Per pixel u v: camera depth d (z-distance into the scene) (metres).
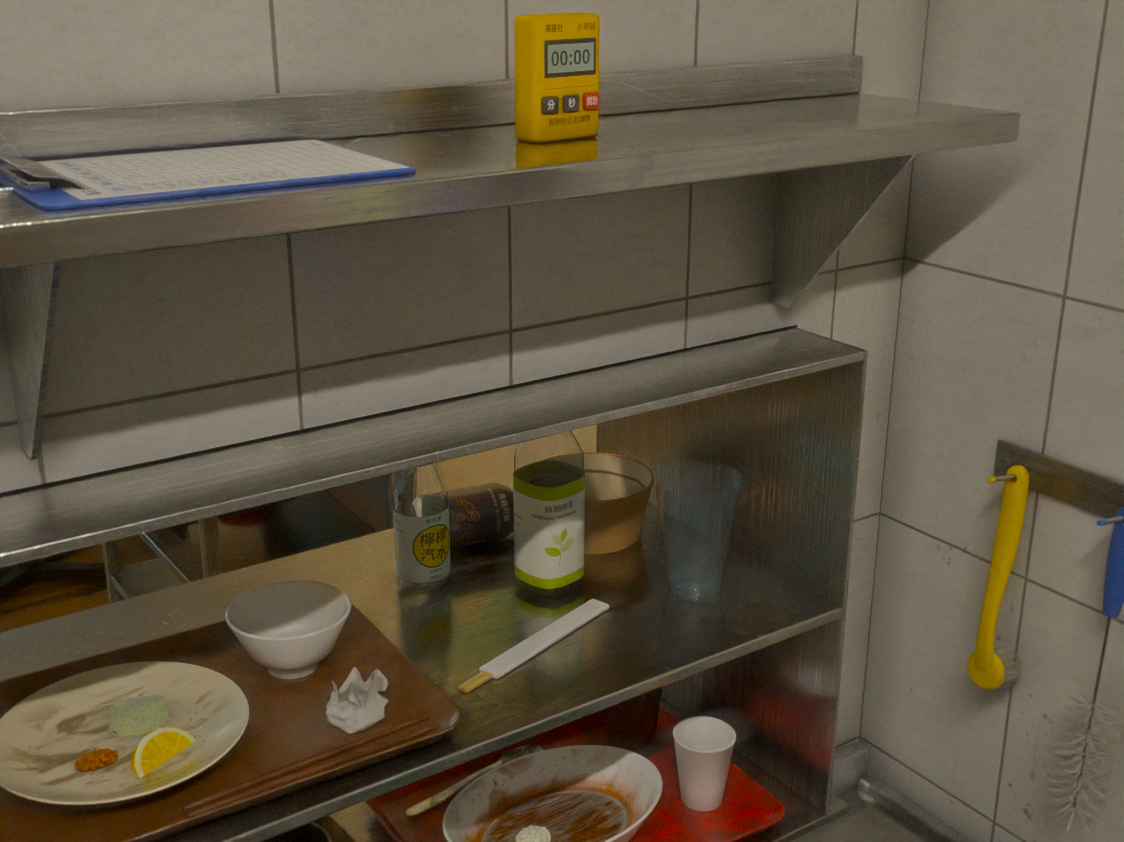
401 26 1.021
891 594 1.540
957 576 1.451
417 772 1.113
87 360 0.956
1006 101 1.284
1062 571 1.336
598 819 1.437
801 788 1.495
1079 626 1.332
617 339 1.232
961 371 1.392
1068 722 1.367
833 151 1.040
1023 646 1.395
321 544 2.653
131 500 0.941
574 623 1.332
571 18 0.969
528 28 0.957
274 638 1.186
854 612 1.557
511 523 1.502
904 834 1.536
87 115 0.895
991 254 1.332
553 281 1.171
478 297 1.131
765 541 1.462
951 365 1.401
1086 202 1.234
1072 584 1.329
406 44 1.027
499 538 1.514
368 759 1.093
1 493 0.952
